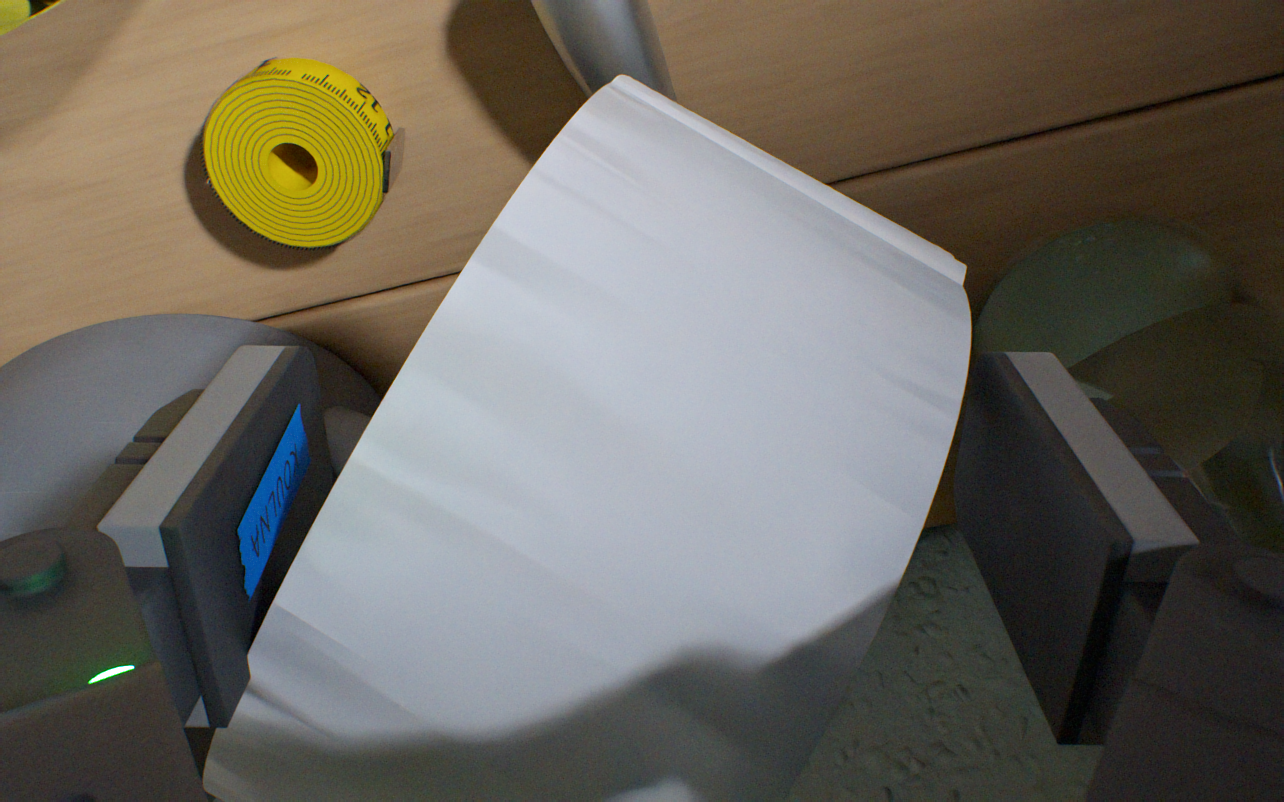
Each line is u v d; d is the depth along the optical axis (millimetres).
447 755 99
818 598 96
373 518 95
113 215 274
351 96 242
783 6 234
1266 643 70
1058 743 92
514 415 96
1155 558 82
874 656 293
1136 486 88
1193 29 232
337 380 282
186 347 270
